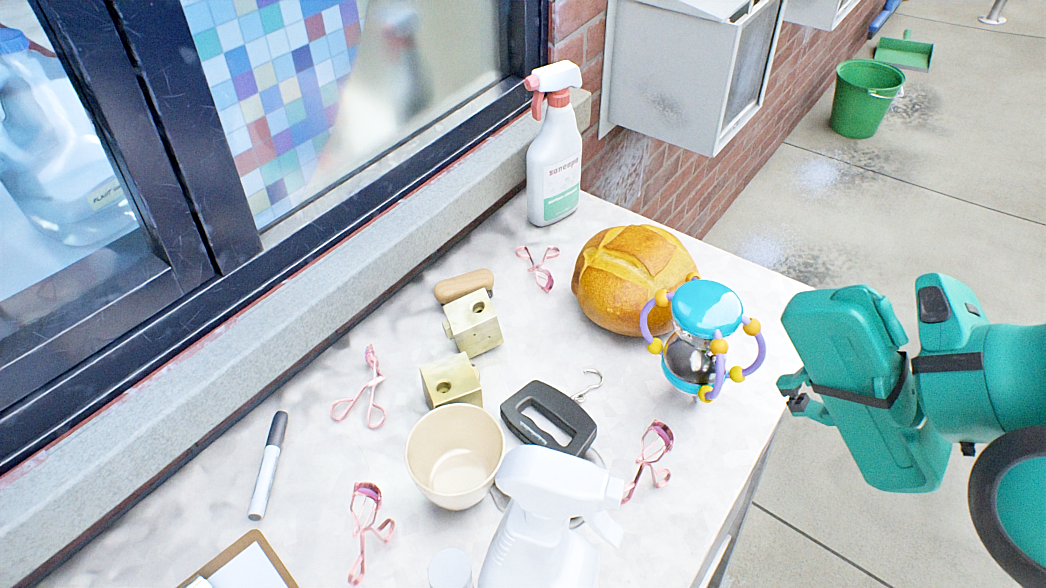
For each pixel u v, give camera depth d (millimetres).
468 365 856
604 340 952
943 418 539
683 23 1227
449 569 653
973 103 3121
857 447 642
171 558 737
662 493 780
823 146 2892
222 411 806
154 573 726
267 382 848
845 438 647
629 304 899
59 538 696
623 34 1315
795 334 619
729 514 770
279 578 714
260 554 733
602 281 916
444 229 1032
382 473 805
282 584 709
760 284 1030
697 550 731
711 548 742
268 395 928
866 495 1717
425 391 859
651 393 883
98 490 709
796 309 608
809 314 599
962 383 524
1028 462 419
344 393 893
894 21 3795
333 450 830
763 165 2797
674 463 808
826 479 1751
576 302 1009
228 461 823
